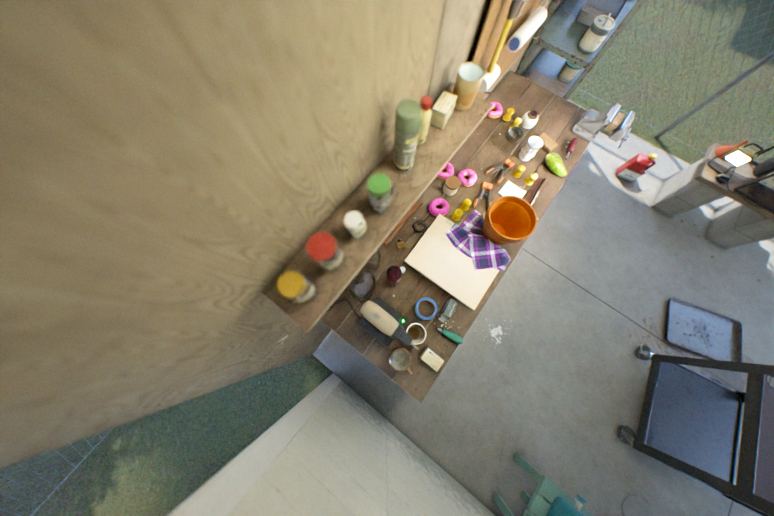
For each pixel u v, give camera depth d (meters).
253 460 0.666
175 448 1.702
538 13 0.972
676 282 2.033
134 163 0.265
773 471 1.116
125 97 0.229
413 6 0.471
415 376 1.028
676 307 1.975
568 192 2.259
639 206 2.222
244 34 0.276
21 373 0.298
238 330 0.679
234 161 0.360
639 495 1.639
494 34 0.844
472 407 1.779
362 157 0.662
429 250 1.112
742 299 1.996
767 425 1.165
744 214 1.959
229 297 0.552
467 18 0.673
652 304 1.983
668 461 1.393
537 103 1.424
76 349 0.336
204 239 0.400
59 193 0.232
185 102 0.269
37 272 0.253
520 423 1.752
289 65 0.340
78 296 0.298
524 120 1.345
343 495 0.803
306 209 0.592
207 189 0.352
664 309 1.973
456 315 1.096
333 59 0.394
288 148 0.430
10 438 0.336
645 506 1.623
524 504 1.624
